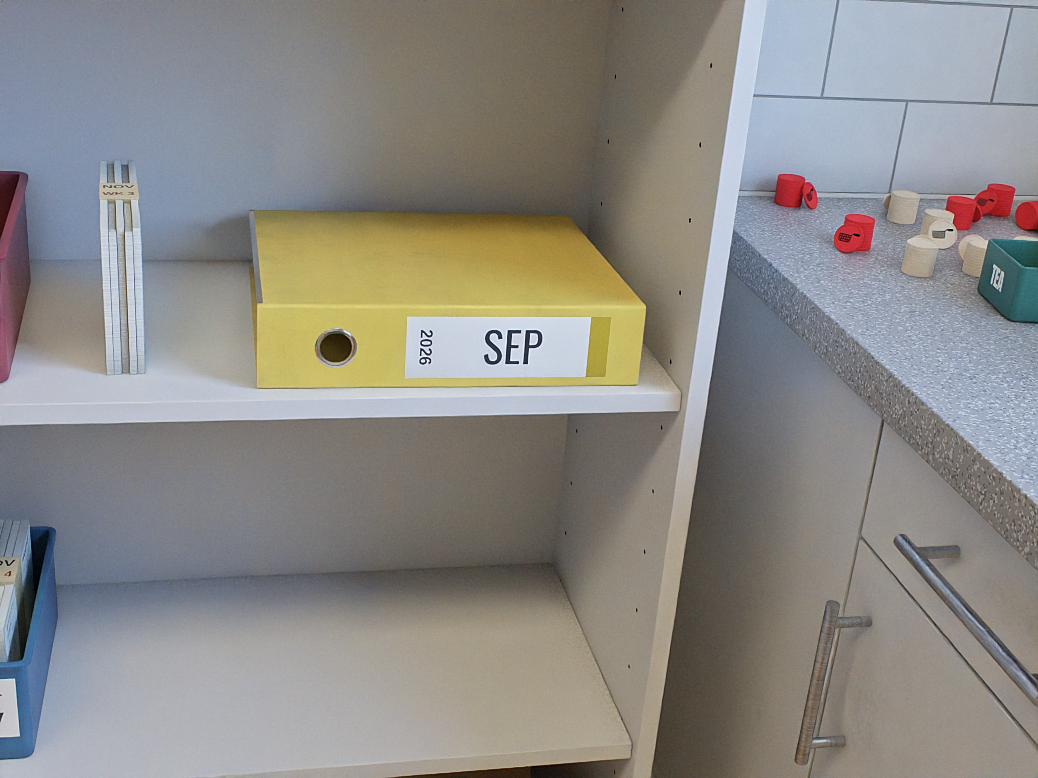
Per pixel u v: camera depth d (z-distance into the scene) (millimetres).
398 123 1366
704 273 1125
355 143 1365
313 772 1264
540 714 1360
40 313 1223
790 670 1361
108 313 1096
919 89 1492
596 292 1181
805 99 1469
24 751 1237
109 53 1281
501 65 1363
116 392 1091
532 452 1555
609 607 1401
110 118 1305
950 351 1123
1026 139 1545
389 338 1121
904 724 1142
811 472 1307
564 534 1569
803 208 1469
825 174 1511
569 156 1417
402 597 1528
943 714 1082
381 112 1357
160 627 1441
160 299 1276
